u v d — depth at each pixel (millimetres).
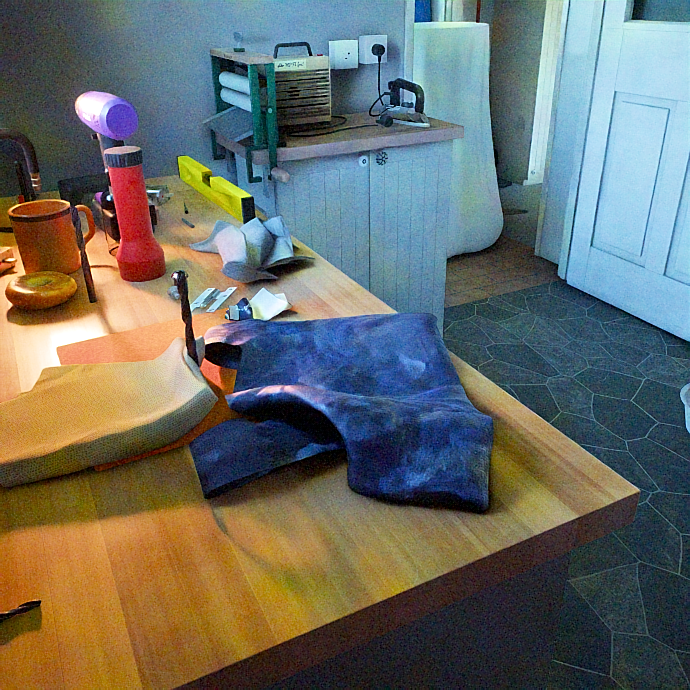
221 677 422
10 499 563
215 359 746
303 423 640
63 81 1900
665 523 1759
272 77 1773
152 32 1950
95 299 913
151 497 561
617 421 2168
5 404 684
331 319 780
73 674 417
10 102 1864
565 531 529
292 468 591
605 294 2942
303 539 515
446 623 561
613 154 2739
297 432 594
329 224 2054
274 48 2121
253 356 717
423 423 559
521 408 665
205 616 453
